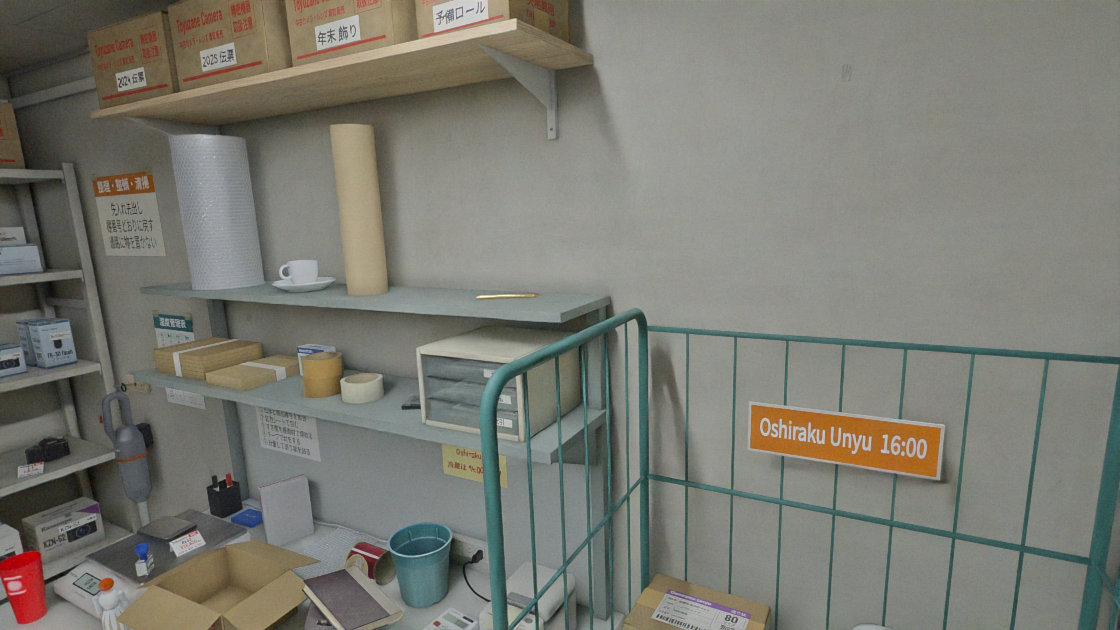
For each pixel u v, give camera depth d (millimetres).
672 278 1236
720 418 1243
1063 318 939
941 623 1111
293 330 1862
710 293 1203
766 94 1084
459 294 1397
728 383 1221
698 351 1238
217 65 1366
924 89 969
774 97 1078
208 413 2189
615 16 1189
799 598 1235
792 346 1146
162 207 2080
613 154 1246
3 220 2461
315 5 1199
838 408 1127
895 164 1008
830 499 1166
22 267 2217
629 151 1228
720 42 1104
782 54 1059
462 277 1500
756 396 1198
